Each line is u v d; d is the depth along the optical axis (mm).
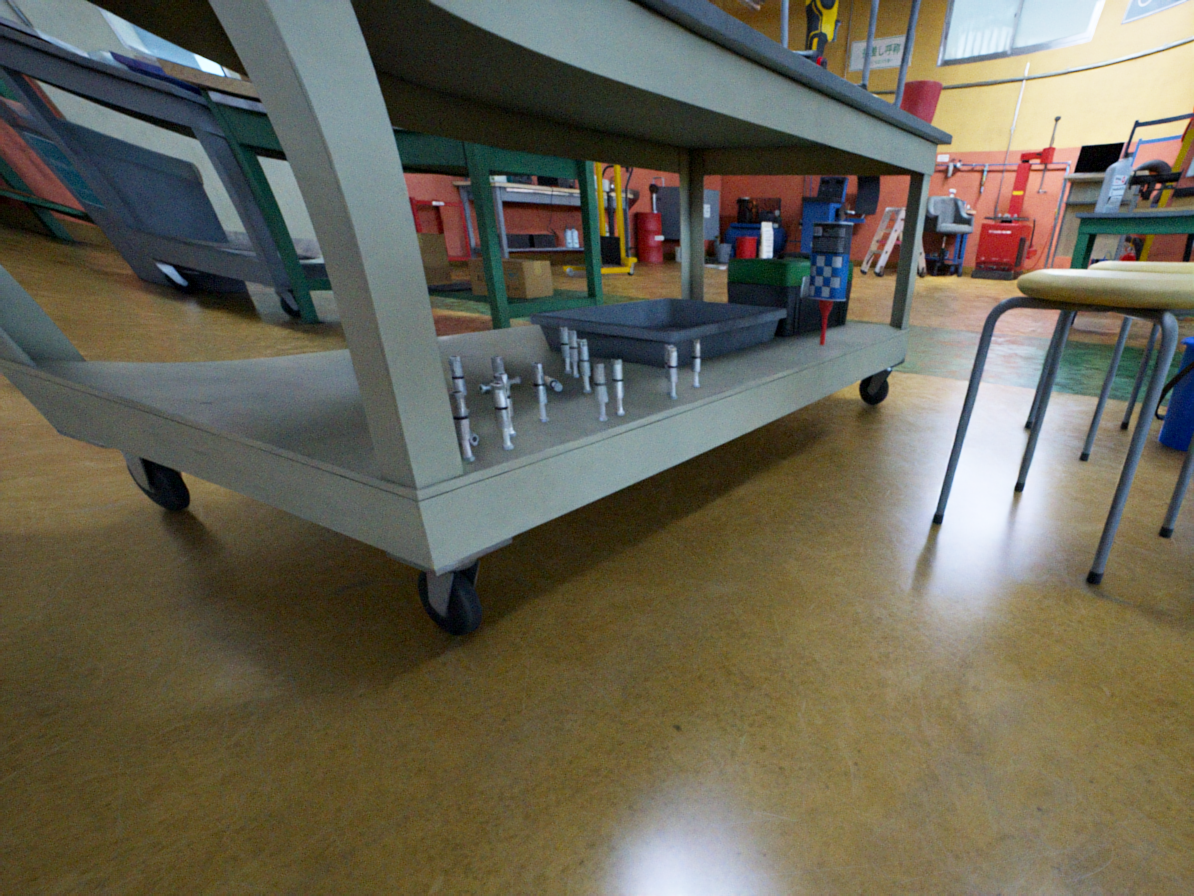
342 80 537
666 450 1043
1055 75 8105
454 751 672
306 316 3118
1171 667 852
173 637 833
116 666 782
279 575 981
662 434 1021
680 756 674
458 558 745
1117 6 7732
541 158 2522
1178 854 592
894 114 1392
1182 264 1495
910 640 885
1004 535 1211
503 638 855
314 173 556
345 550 1061
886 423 1905
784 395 1366
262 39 521
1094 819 624
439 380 669
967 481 1473
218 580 962
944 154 8960
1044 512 1319
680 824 599
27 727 700
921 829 605
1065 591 1025
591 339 1355
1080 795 650
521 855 565
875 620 927
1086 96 8041
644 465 1002
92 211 3691
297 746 670
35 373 995
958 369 2693
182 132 3642
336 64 534
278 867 548
